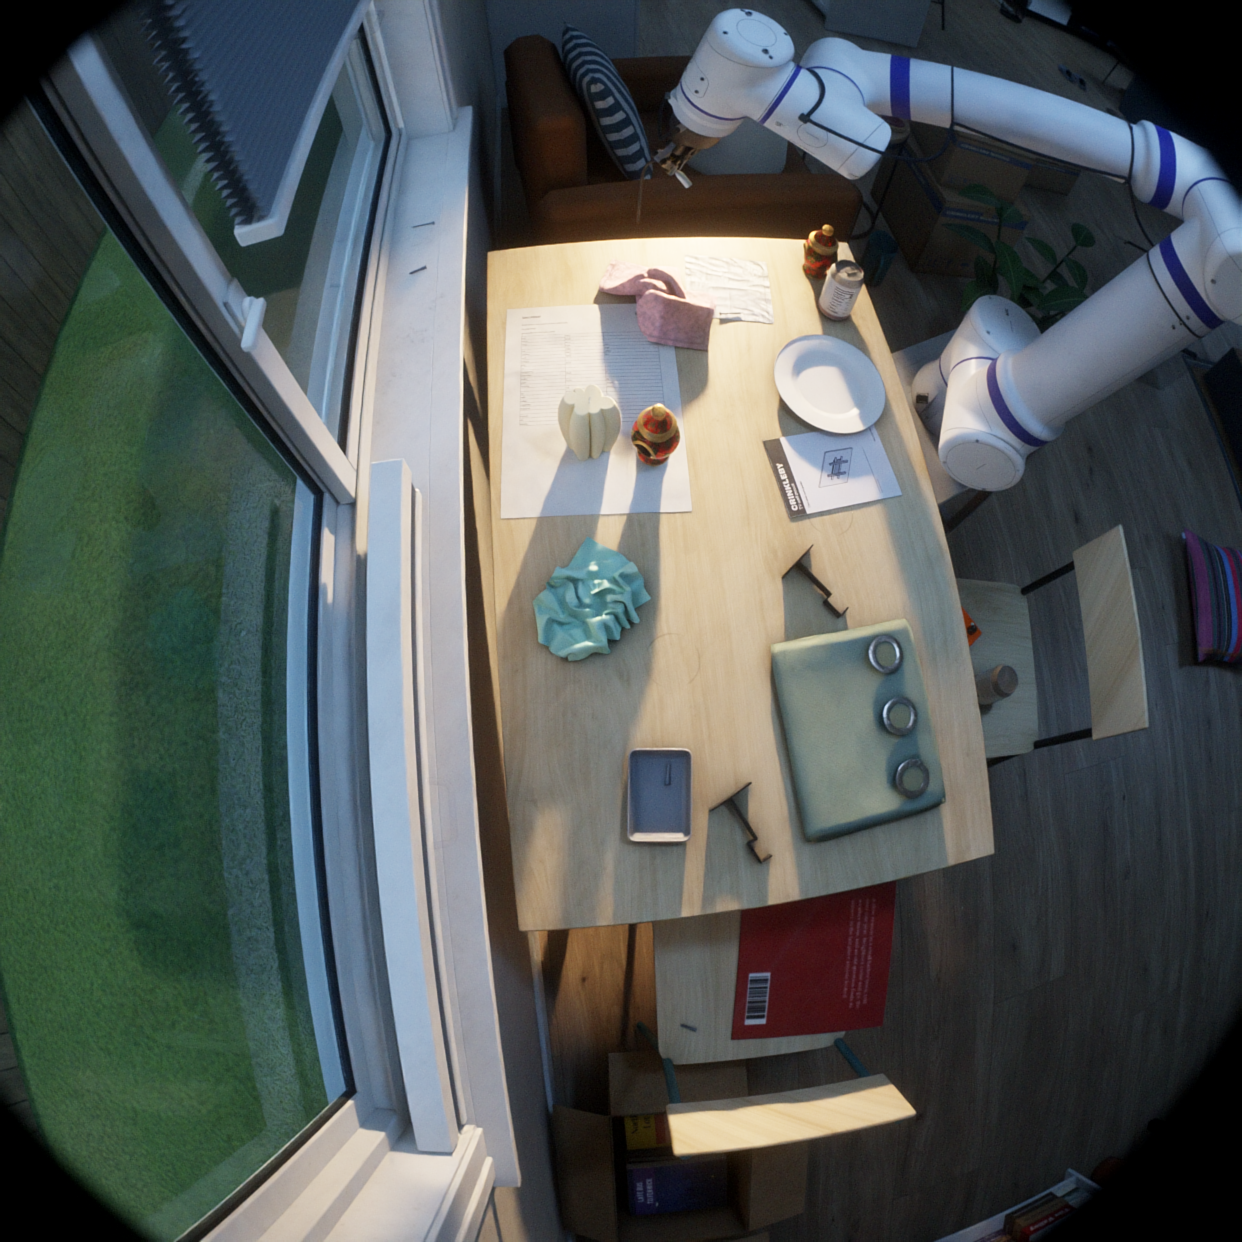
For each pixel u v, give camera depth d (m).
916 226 2.026
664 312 1.144
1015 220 1.446
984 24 3.051
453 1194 0.521
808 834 0.936
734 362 1.168
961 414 0.982
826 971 1.156
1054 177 2.281
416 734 0.817
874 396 1.133
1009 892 1.587
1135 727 0.939
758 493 1.098
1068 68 2.969
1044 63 2.931
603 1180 1.161
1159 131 0.453
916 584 1.053
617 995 1.560
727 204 1.512
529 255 1.247
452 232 1.084
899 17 2.561
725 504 1.093
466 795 0.832
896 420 1.136
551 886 0.941
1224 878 1.515
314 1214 0.400
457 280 1.050
